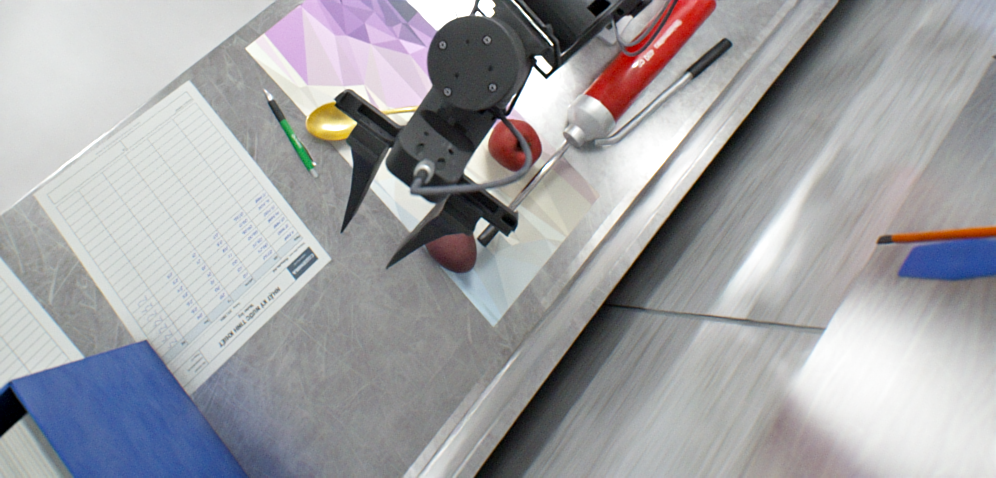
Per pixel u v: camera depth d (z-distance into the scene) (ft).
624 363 2.231
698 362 1.856
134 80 5.679
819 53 3.151
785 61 2.825
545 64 3.035
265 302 2.509
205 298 2.491
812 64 3.103
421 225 1.655
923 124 1.889
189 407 2.288
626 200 2.828
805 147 2.413
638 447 1.775
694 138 2.862
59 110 5.511
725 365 1.738
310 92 2.841
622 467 1.764
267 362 2.437
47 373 1.626
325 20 2.980
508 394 2.254
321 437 2.369
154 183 2.627
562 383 2.538
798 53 3.429
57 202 2.560
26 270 2.462
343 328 2.508
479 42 1.354
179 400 2.255
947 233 1.269
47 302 2.430
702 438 1.582
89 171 2.617
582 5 1.482
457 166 1.354
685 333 2.046
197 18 5.964
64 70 5.644
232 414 2.364
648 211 2.564
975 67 1.910
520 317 2.600
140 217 2.573
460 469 2.107
